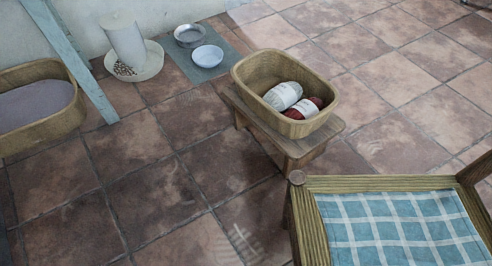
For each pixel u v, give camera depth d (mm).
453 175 656
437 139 1093
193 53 1327
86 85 991
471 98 1196
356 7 1556
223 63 1341
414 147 1076
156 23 1421
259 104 846
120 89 1272
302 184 644
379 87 1241
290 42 1415
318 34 1442
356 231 592
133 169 1055
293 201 633
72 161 1079
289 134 854
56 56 1297
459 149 1067
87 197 1000
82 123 1174
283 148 856
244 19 1522
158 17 1405
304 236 589
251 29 1476
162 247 903
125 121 1175
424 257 562
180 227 937
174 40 1439
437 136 1100
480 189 981
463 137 1095
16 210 982
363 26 1469
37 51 1242
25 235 933
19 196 1008
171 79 1297
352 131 1123
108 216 961
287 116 839
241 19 1523
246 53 1379
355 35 1431
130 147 1107
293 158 841
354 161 1050
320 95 904
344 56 1351
